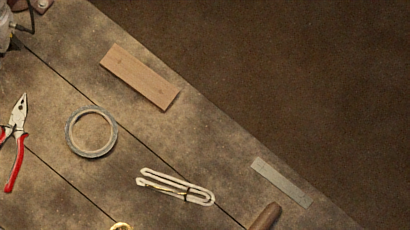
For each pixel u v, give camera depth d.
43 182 1.617
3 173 1.619
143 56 1.622
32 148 1.620
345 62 2.495
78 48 1.626
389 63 2.492
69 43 1.627
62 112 1.621
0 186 1.618
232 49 2.504
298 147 2.488
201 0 2.512
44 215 1.614
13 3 1.605
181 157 1.613
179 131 1.615
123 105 1.619
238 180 1.609
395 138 2.483
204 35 2.508
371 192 2.478
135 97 1.619
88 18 1.628
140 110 1.618
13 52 1.628
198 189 1.608
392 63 2.492
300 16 2.504
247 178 1.608
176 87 1.618
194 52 2.506
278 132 2.491
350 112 2.489
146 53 1.622
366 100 2.489
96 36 1.626
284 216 1.604
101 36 1.626
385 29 2.496
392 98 2.488
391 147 2.482
